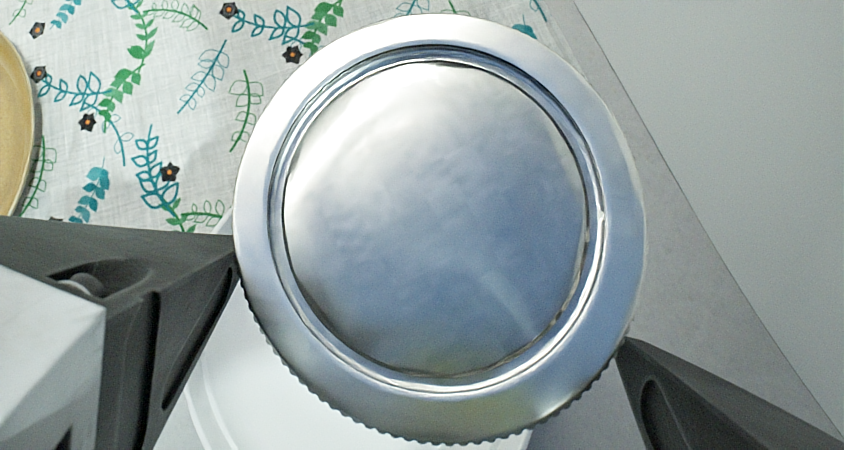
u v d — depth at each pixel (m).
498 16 0.426
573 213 0.090
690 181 0.336
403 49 0.111
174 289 0.073
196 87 0.430
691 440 0.074
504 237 0.091
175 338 0.077
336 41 0.113
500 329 0.085
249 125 0.411
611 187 0.088
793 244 0.268
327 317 0.092
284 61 0.432
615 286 0.081
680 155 0.340
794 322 0.284
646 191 0.351
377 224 0.097
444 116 0.103
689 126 0.324
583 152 0.094
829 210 0.243
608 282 0.082
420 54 0.110
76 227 0.087
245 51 0.440
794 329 0.285
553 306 0.084
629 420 0.293
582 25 0.414
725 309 0.312
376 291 0.092
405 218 0.096
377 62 0.112
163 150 0.409
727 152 0.296
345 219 0.099
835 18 0.214
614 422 0.294
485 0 0.434
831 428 0.284
